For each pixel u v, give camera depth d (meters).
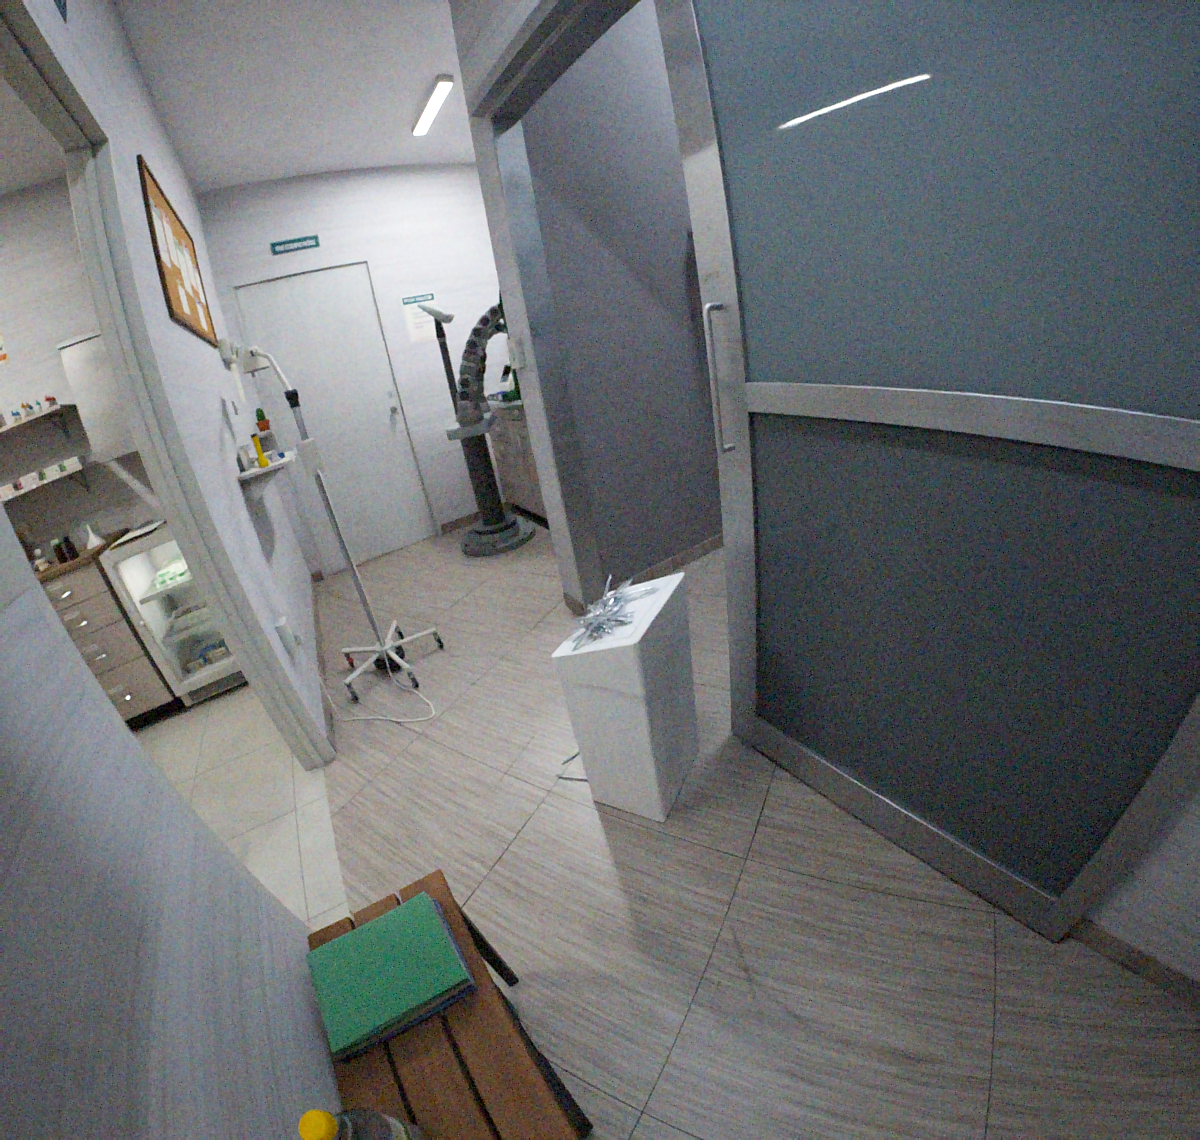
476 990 0.519
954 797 0.807
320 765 1.505
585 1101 0.600
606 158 1.681
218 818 1.290
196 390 1.363
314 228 2.539
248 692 1.989
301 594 2.369
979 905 0.767
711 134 0.735
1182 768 0.417
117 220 0.807
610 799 1.238
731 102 0.683
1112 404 0.430
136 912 0.299
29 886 0.197
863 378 0.725
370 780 1.438
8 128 0.827
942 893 0.822
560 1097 0.547
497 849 1.165
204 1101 0.216
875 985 0.696
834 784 1.094
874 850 0.970
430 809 1.311
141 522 1.958
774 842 1.060
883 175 0.554
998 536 0.619
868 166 0.564
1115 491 0.457
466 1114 0.368
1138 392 0.398
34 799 0.245
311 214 2.499
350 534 3.246
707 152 0.760
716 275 0.873
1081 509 0.502
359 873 1.111
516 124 1.408
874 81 0.491
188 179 1.858
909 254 0.579
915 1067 0.535
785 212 0.710
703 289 0.915
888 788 0.959
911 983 0.676
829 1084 0.555
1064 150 0.356
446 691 1.846
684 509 2.422
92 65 0.573
